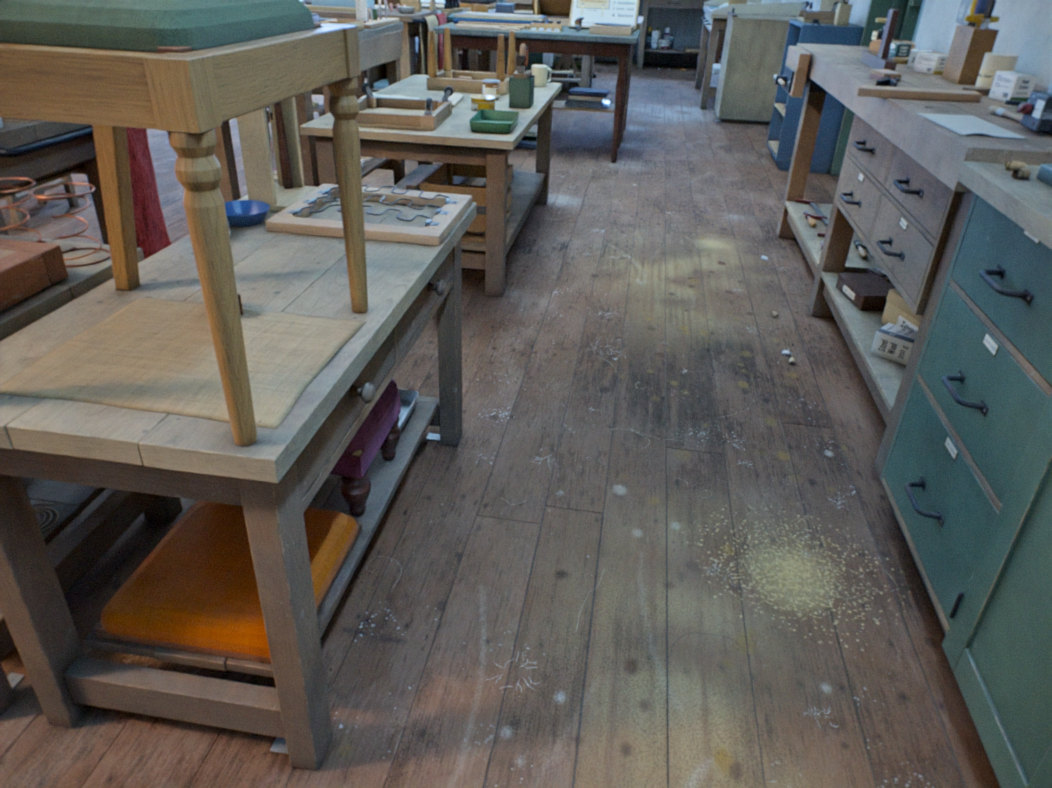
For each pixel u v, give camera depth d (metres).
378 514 1.626
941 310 1.634
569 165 5.042
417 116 2.790
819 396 2.425
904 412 1.778
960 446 1.476
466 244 3.060
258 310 1.266
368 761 1.282
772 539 1.812
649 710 1.387
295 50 0.913
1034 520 1.175
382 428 1.641
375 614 1.566
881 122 2.132
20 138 1.606
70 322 1.206
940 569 1.505
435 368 2.505
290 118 1.797
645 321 2.889
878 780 1.284
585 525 1.834
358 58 1.100
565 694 1.411
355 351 1.151
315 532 1.474
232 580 1.351
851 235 2.806
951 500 1.490
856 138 2.563
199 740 1.307
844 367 2.608
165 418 0.971
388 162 4.150
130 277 1.312
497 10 5.418
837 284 2.727
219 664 1.280
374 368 1.335
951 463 1.507
